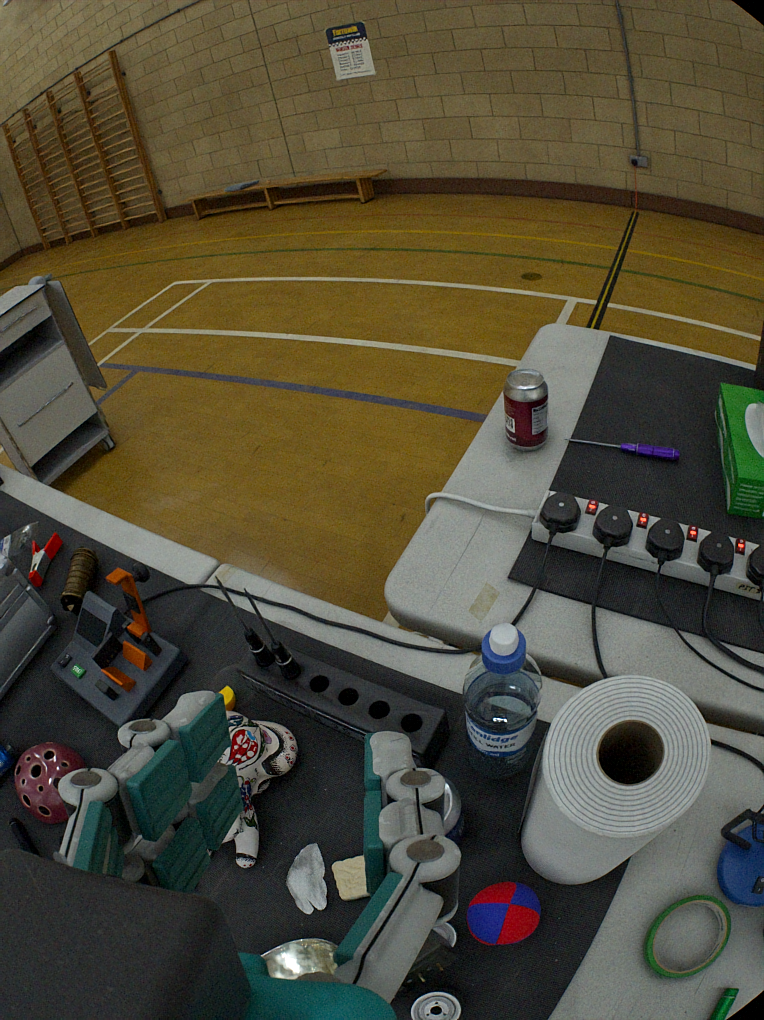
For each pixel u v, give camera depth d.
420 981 0.337
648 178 3.581
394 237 3.877
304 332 2.949
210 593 0.768
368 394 2.390
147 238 5.912
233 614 0.729
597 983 0.328
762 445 0.652
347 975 0.072
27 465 2.154
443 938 0.371
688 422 0.817
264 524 1.950
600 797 0.279
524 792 0.494
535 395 0.771
